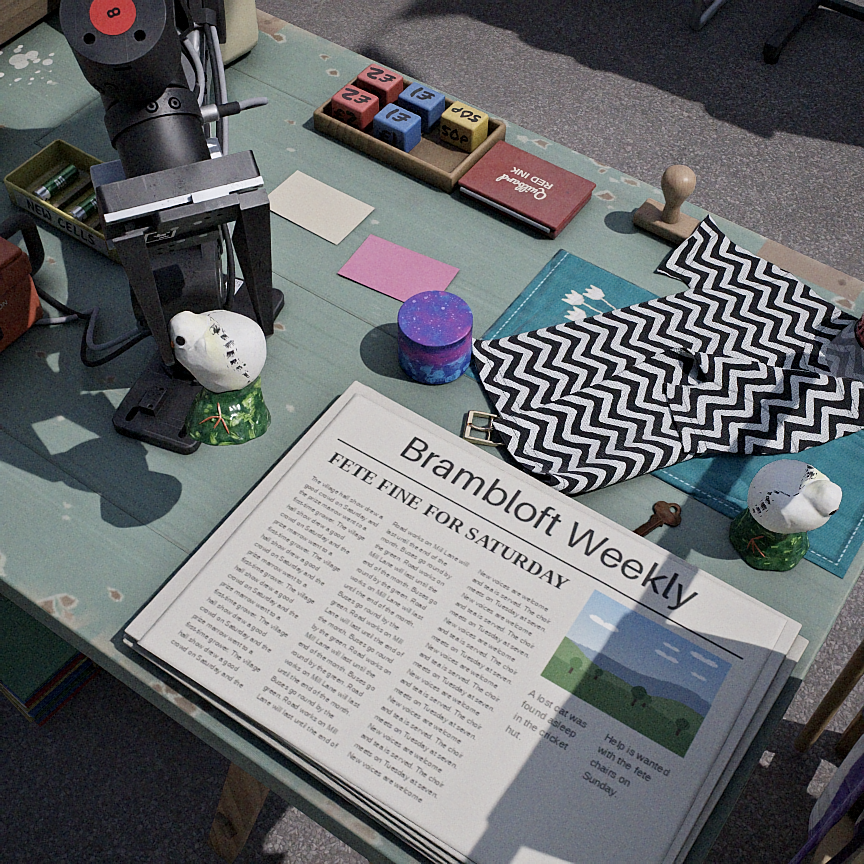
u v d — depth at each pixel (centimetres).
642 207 113.3
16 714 163.1
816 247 221.2
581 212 115.2
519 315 106.8
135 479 95.5
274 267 109.9
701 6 253.8
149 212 73.1
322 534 89.8
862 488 96.3
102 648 86.5
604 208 115.6
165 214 72.7
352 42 256.1
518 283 109.3
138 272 73.9
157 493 94.7
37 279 108.4
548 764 79.4
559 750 80.0
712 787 78.7
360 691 82.2
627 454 95.8
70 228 110.3
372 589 87.0
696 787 78.6
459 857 75.6
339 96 119.3
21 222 102.6
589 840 76.4
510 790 78.2
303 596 86.6
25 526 92.6
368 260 110.5
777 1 268.9
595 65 253.0
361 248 111.4
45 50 129.0
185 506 94.0
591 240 112.9
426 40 257.0
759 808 157.4
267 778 82.6
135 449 97.2
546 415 99.5
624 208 115.7
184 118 75.1
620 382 101.7
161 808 155.8
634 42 258.2
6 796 156.2
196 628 84.9
